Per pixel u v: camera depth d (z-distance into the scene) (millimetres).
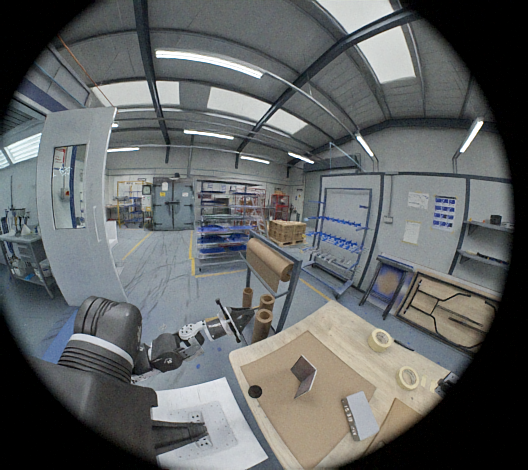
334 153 5080
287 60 1613
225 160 6444
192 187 4404
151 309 1045
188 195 4401
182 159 5517
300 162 7350
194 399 196
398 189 1012
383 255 1183
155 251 2545
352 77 1534
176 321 1000
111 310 92
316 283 1855
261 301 850
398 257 985
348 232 1799
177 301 1301
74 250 567
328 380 190
